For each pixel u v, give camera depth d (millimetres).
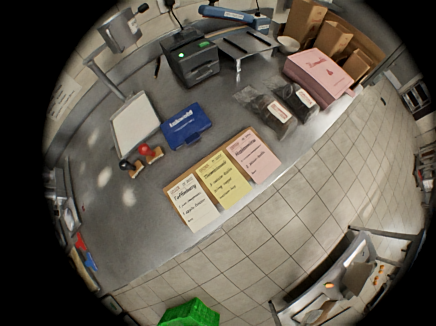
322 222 1134
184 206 267
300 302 710
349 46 350
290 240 1085
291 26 397
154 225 271
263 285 956
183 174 285
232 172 290
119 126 325
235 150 303
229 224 1104
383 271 909
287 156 330
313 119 363
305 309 678
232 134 337
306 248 1065
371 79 723
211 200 275
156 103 352
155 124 330
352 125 1444
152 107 344
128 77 385
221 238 1069
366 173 1287
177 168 309
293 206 1166
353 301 814
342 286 734
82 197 259
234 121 346
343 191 1220
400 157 1411
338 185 1234
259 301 899
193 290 902
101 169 291
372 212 1165
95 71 179
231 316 826
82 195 261
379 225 1119
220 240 1063
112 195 277
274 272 998
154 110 326
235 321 803
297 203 1174
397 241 1033
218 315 799
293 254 1049
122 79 371
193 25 382
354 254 827
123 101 334
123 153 305
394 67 1661
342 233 1104
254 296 917
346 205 1182
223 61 406
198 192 276
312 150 1313
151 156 296
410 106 1645
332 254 1043
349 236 1093
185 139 305
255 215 1136
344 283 704
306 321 622
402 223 1112
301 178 1234
